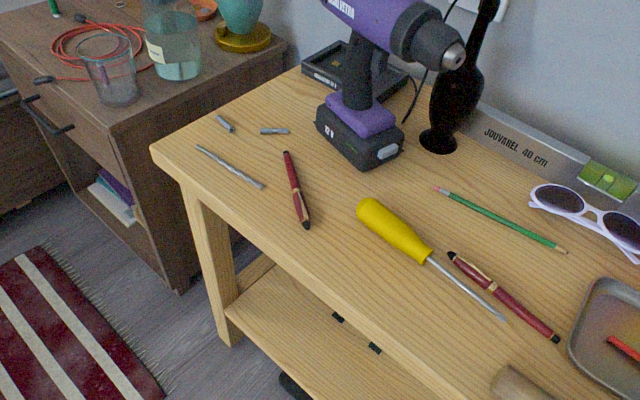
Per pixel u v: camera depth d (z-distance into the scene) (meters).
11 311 1.040
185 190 0.626
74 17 0.837
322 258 0.470
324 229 0.497
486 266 0.479
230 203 0.513
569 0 0.535
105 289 1.102
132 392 0.938
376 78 0.694
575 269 0.485
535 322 0.426
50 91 0.757
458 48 0.393
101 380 0.950
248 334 0.848
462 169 0.582
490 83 0.664
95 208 1.162
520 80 0.631
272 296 0.901
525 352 0.415
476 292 0.456
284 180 0.545
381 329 0.420
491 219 0.526
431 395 0.791
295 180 0.529
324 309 0.890
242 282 0.919
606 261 0.496
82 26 0.829
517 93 0.645
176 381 0.965
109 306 1.072
